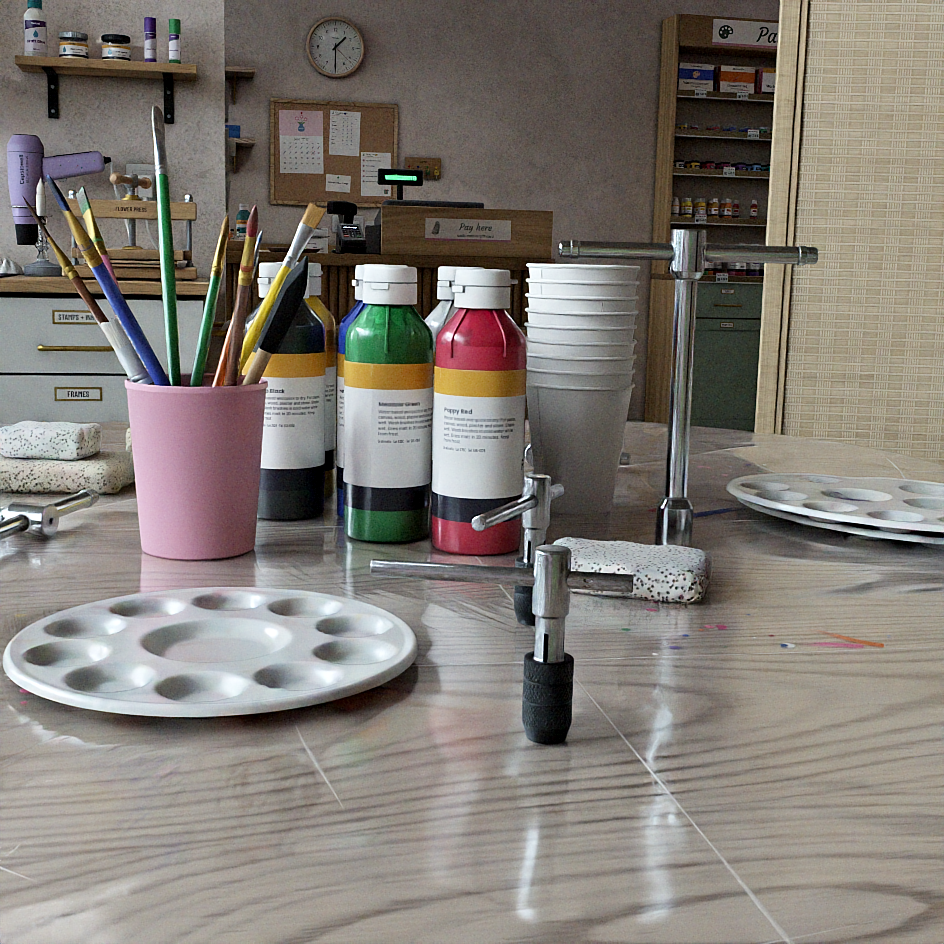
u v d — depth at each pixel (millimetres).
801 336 2280
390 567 456
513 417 731
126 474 915
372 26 6208
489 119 6400
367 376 748
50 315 2381
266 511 818
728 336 6410
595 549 680
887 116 2208
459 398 723
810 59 2204
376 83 6256
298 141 6211
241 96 6134
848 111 2212
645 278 6705
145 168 2773
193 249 2831
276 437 809
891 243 2242
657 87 6552
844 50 2197
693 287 742
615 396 850
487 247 4424
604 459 860
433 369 772
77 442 893
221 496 705
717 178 6690
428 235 4374
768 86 6539
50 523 754
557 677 448
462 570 453
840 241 2248
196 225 2824
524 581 449
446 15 6272
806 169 2234
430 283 4431
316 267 879
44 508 748
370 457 755
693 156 6643
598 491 865
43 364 2392
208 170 2811
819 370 2287
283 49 6139
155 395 690
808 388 2294
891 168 2222
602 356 840
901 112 2206
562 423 850
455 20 6285
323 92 6210
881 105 2206
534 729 452
